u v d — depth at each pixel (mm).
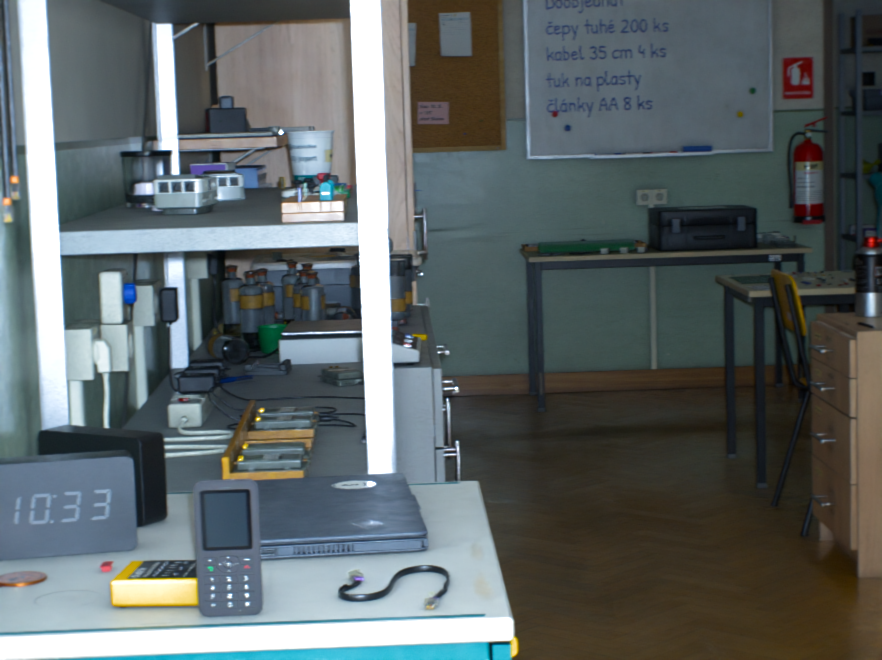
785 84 9088
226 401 3320
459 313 9176
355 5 2348
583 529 6180
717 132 9094
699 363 9235
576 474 7122
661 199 9108
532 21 9011
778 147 9124
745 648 4768
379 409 2407
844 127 12248
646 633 4931
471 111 9054
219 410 3218
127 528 1952
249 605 1679
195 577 1717
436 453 3857
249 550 1672
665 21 9027
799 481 6860
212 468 2679
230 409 3225
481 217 9125
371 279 2388
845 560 5655
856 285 5750
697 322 9211
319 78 5072
